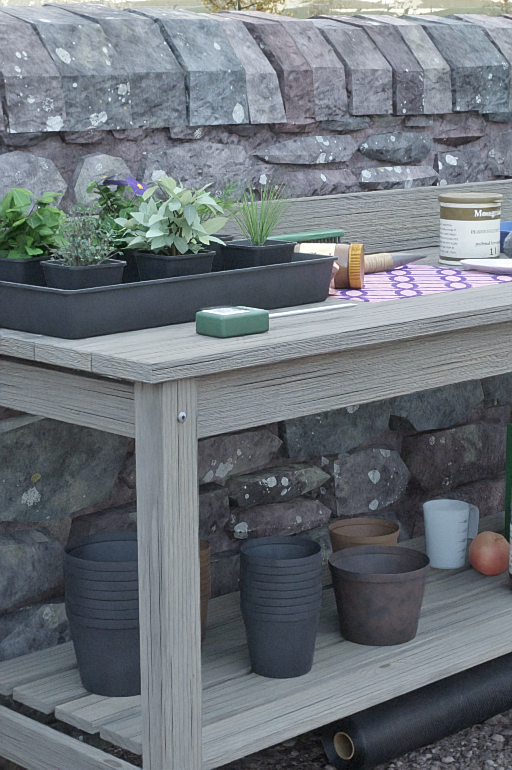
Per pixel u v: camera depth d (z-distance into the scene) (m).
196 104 3.064
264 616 2.617
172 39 3.059
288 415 2.348
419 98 3.468
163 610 2.217
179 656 2.237
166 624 2.217
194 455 2.208
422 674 2.662
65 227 2.497
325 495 3.459
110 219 2.572
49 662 2.730
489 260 3.035
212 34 3.133
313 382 2.374
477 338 2.617
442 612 2.959
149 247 2.485
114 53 2.955
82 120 2.892
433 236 3.381
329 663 2.714
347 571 2.765
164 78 3.012
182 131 3.066
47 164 2.869
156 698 2.253
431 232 3.375
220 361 2.199
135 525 3.069
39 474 2.894
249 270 2.490
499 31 3.721
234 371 2.265
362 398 2.450
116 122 2.944
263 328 2.336
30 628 2.925
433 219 3.374
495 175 3.719
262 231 2.617
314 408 2.383
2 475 2.849
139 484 2.217
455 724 3.034
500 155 3.703
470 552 3.165
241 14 3.345
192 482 2.212
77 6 3.091
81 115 2.889
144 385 2.181
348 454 3.471
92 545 2.663
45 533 2.969
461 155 3.609
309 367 2.365
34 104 2.817
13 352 2.330
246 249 2.570
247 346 2.234
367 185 3.430
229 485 3.270
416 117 3.503
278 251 2.588
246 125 3.164
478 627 2.879
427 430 3.678
